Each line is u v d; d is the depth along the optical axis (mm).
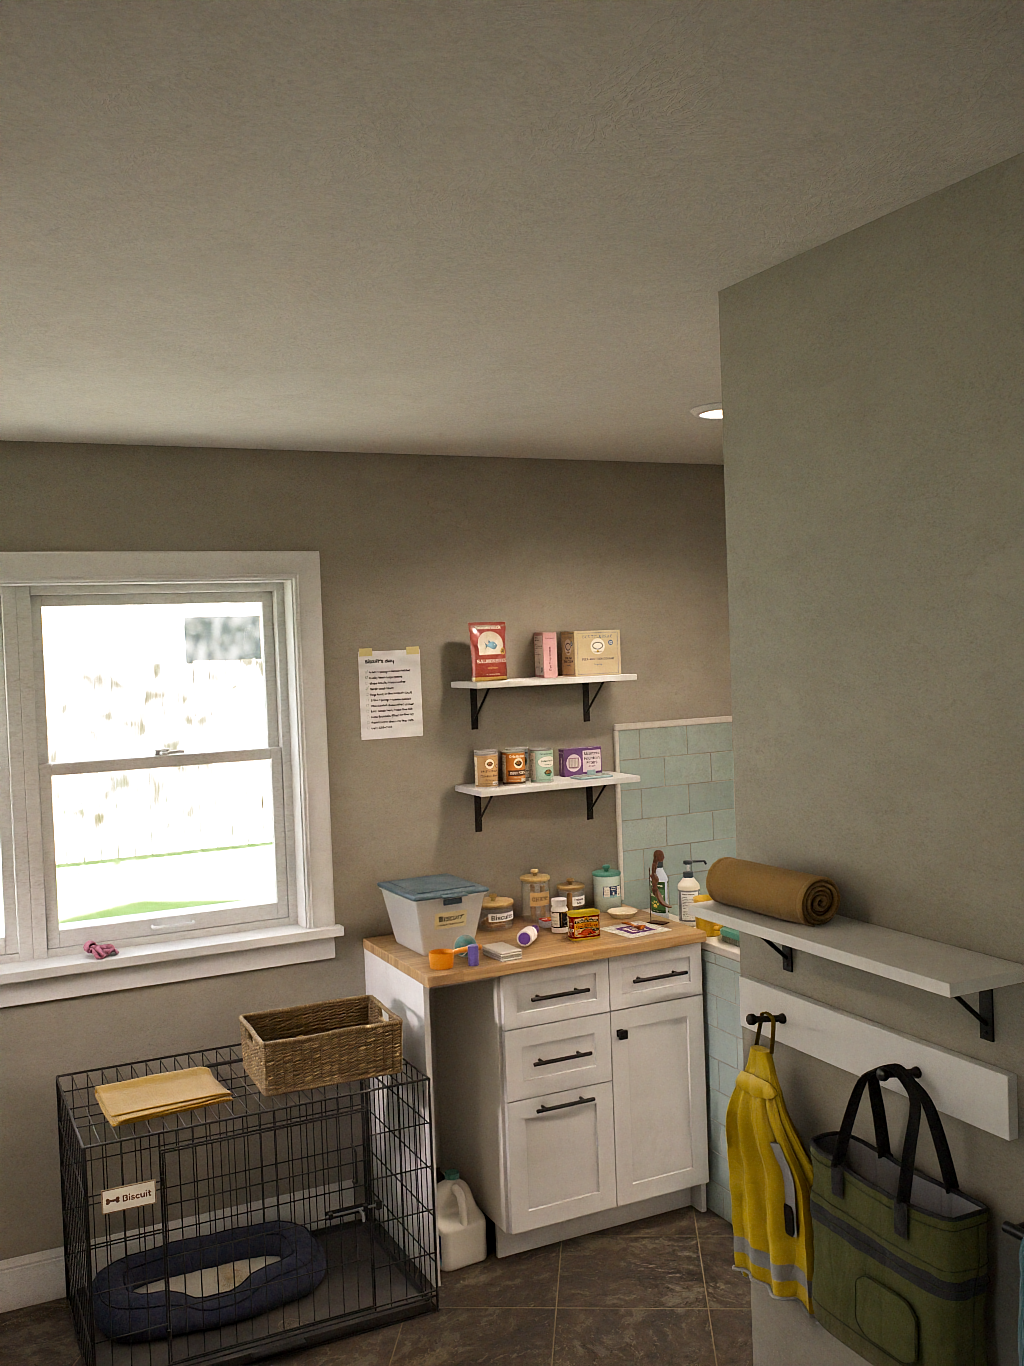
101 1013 3617
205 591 3822
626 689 4382
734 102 1448
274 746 3962
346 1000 3657
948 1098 1804
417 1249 3654
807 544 2057
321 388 2953
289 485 3847
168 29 1229
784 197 1771
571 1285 3523
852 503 1955
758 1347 2283
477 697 4131
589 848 4322
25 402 2985
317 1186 3906
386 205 1743
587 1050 3736
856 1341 1849
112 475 3617
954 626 1778
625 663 4379
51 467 3544
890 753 1905
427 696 4053
